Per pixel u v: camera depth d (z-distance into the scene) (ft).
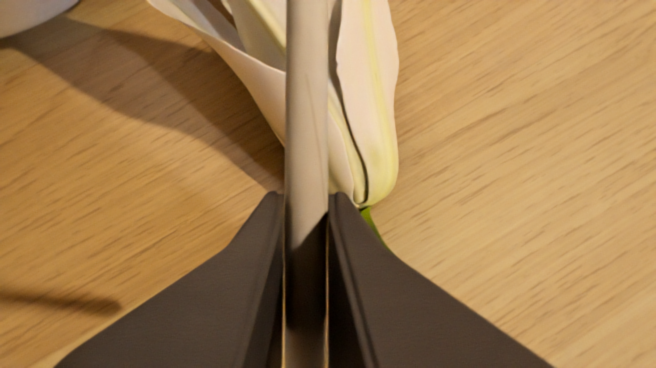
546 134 1.512
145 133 1.503
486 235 1.437
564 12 1.612
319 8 0.634
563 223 1.447
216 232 1.433
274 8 1.337
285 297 0.622
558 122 1.522
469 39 1.587
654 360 1.360
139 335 0.449
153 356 0.432
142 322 0.461
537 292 1.400
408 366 0.425
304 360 0.625
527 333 1.373
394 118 1.521
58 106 1.521
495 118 1.523
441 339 0.448
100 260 1.412
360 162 1.366
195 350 0.437
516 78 1.556
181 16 1.387
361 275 0.512
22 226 1.433
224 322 0.462
